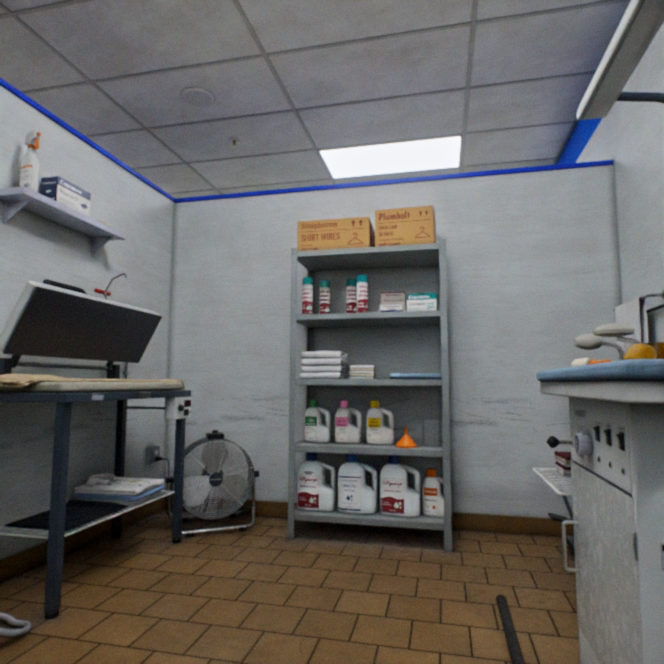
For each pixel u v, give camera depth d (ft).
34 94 11.015
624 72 4.923
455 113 11.723
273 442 10.636
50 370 7.945
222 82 10.549
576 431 4.420
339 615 6.039
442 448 8.819
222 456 9.654
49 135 8.012
